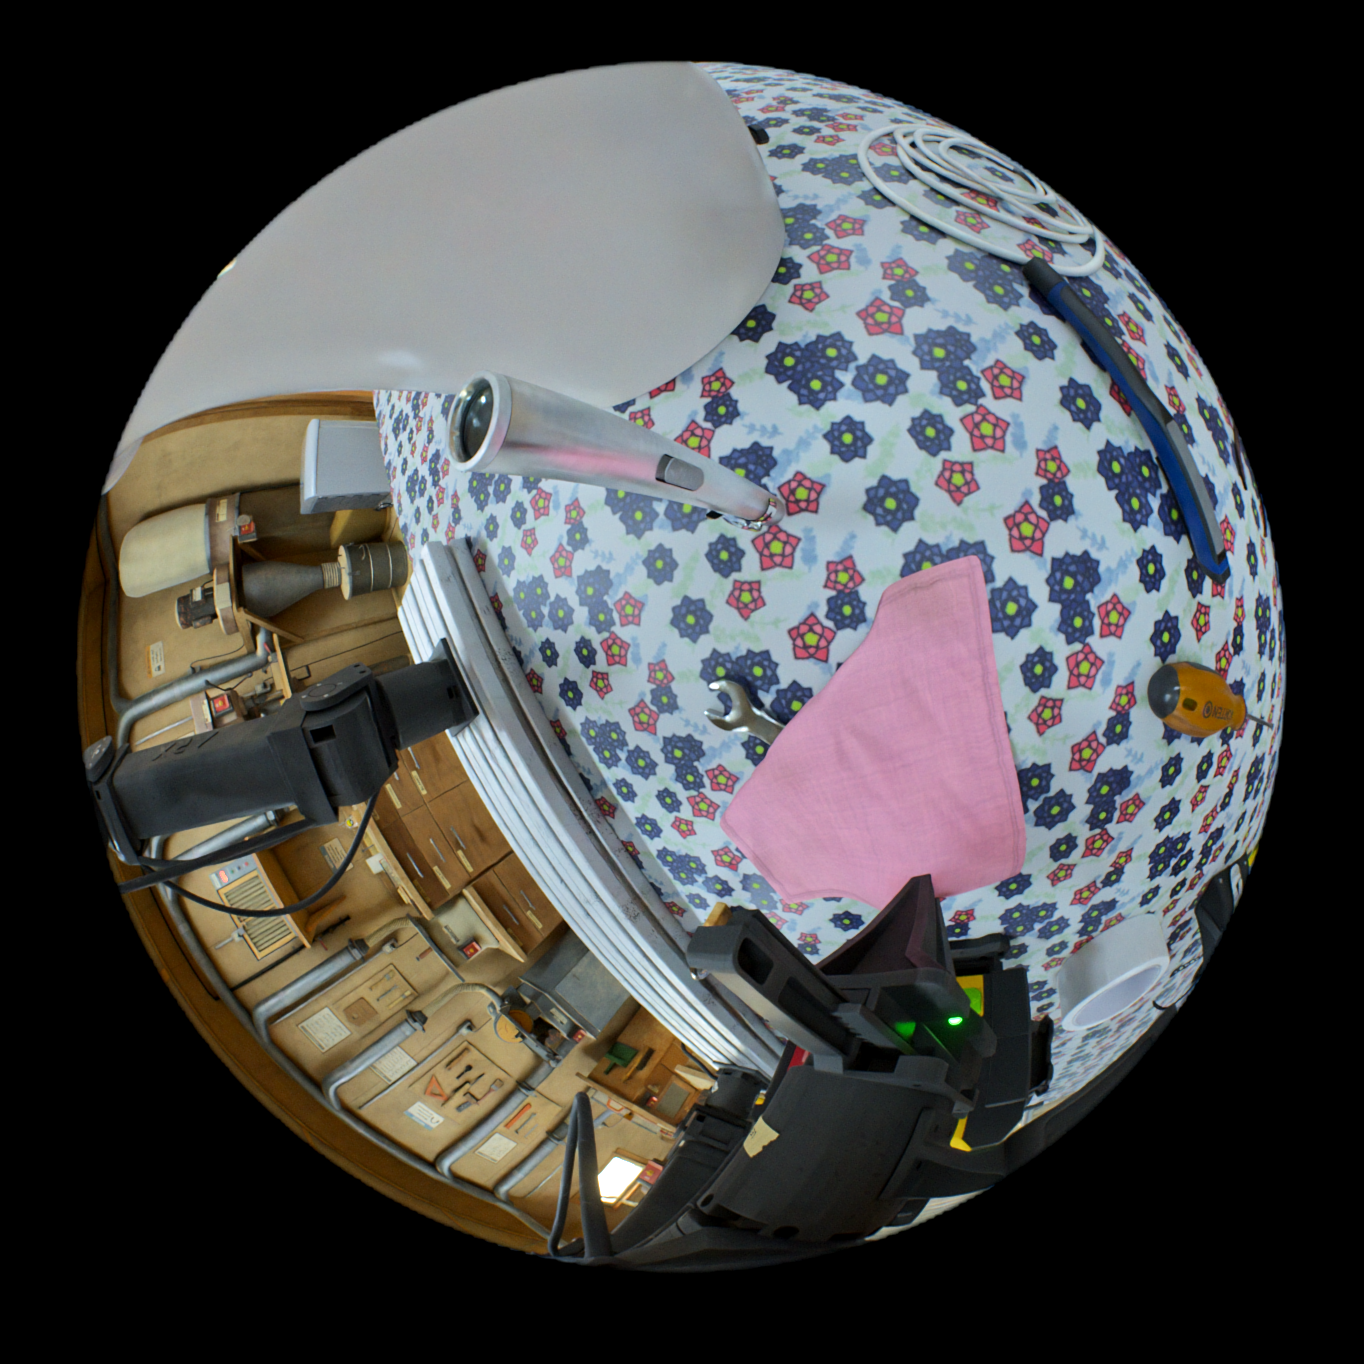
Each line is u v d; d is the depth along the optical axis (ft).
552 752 0.881
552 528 0.733
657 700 0.722
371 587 5.914
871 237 0.267
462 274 0.166
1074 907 0.366
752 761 0.656
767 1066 0.836
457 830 5.157
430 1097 2.806
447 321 0.215
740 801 0.668
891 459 0.408
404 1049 3.254
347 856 0.629
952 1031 0.192
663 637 0.674
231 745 0.355
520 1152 2.883
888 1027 0.178
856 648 0.514
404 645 7.276
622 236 0.199
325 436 3.270
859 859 0.521
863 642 0.471
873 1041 0.180
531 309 0.252
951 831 0.410
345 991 3.173
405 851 4.309
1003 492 0.341
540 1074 4.557
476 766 0.960
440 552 0.822
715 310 0.372
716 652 0.631
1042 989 0.405
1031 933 0.425
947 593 0.412
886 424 0.394
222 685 3.453
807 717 0.532
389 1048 2.899
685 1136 0.587
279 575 4.000
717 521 0.562
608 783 0.872
